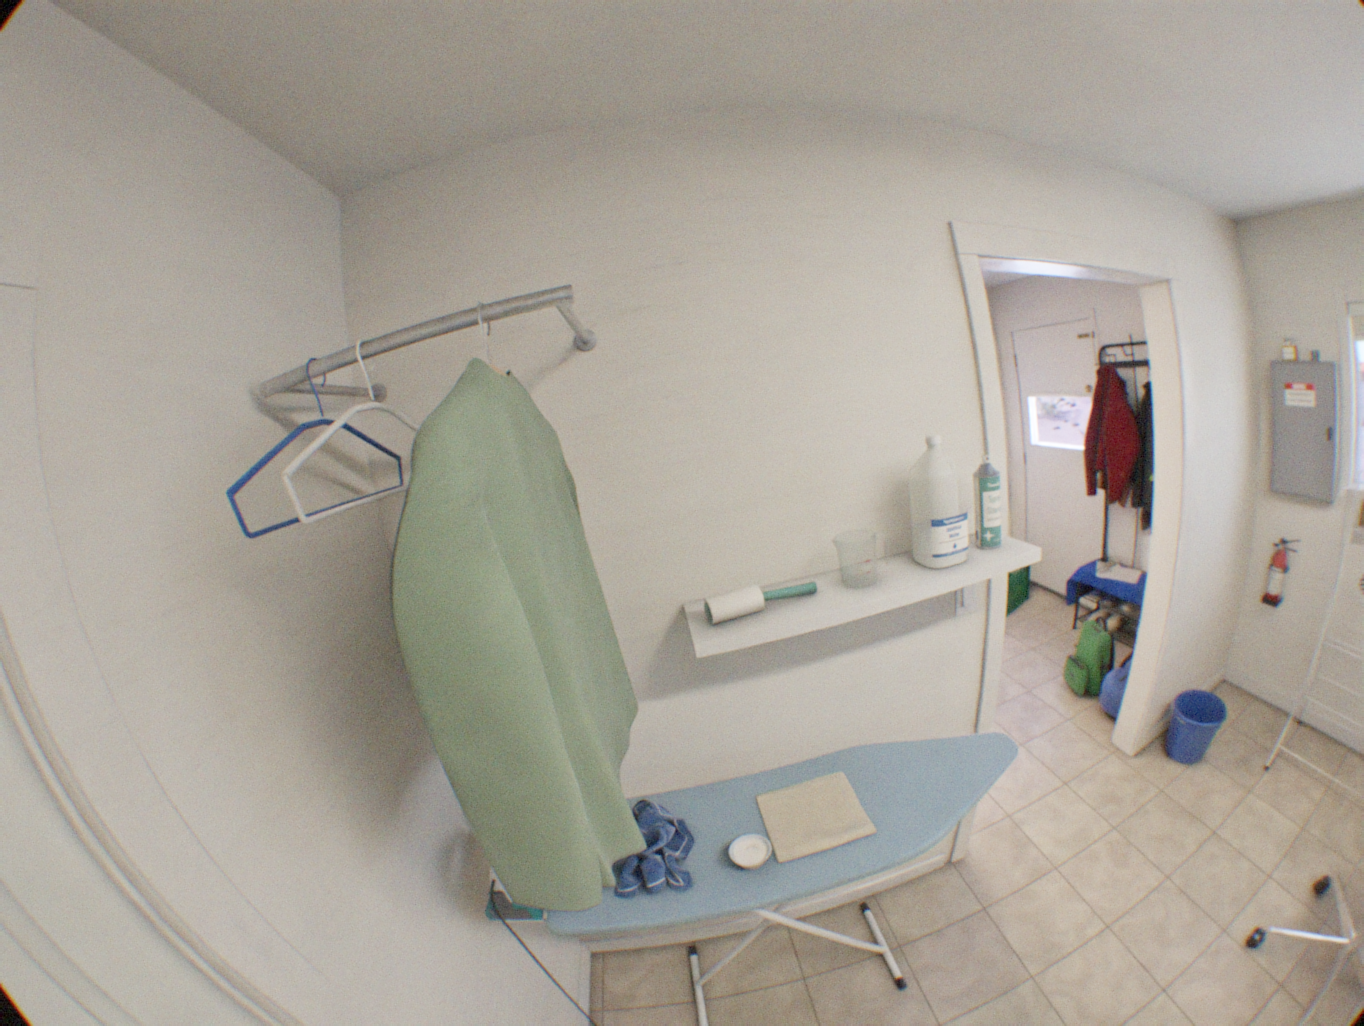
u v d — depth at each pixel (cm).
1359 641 63.7
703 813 94.5
